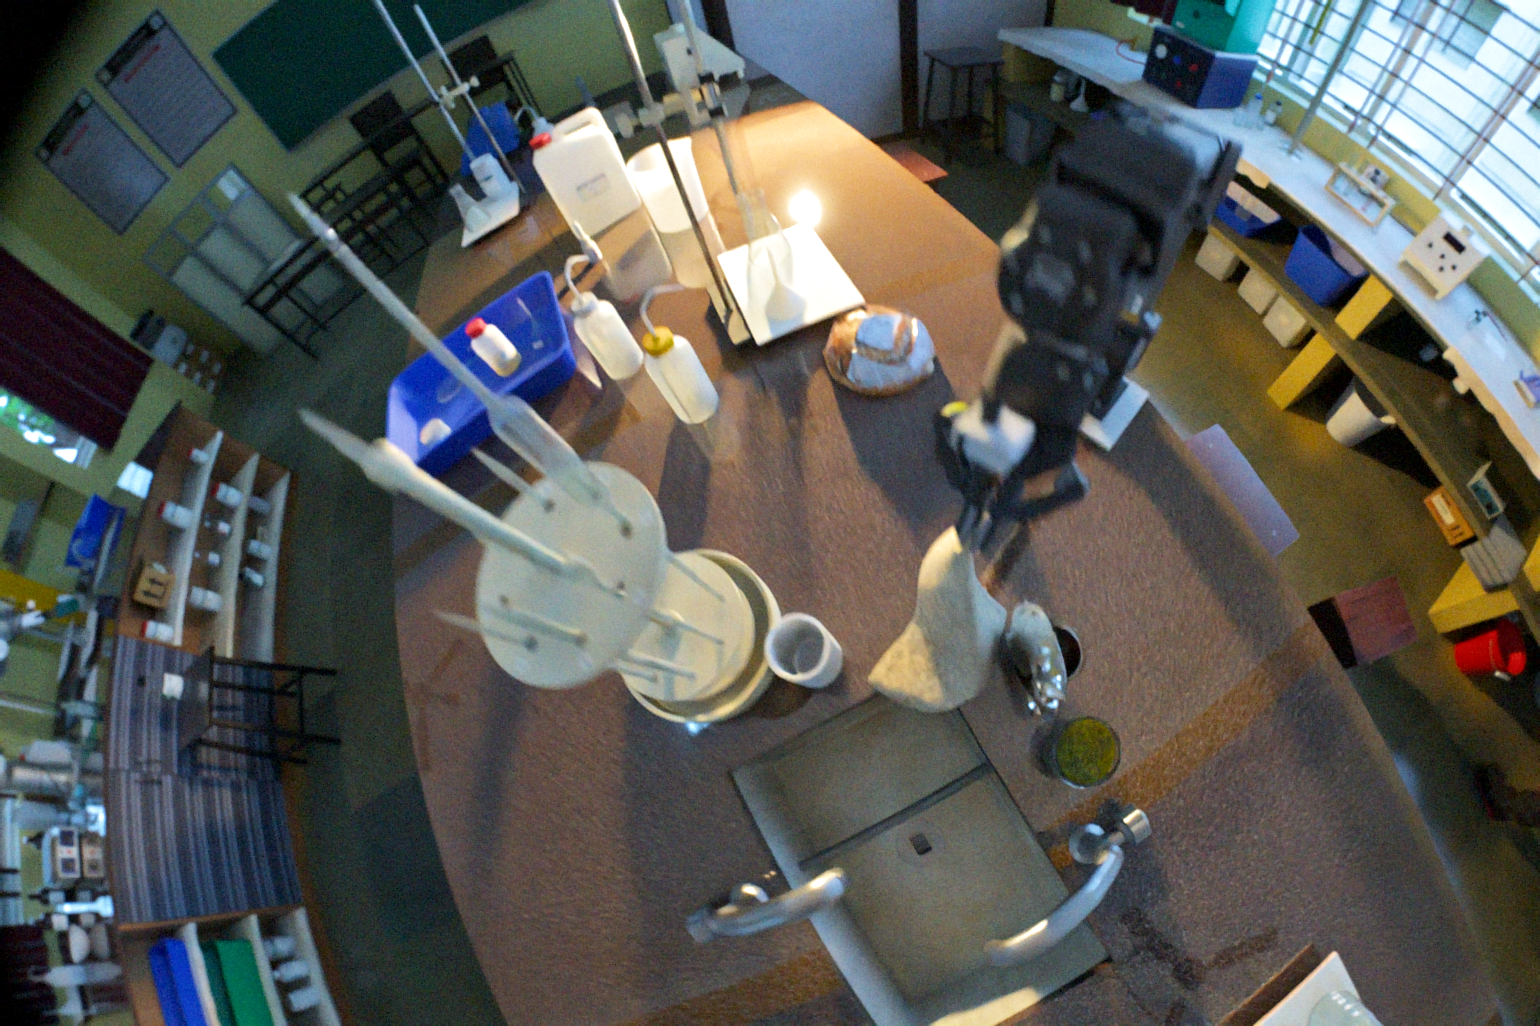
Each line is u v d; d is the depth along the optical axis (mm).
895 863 720
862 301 805
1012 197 2372
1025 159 2473
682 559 563
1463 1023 375
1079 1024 454
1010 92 2116
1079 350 295
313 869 1092
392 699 1401
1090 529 686
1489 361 1089
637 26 3008
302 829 1148
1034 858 715
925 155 2550
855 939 616
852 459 724
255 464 1478
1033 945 369
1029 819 553
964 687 573
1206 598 650
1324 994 418
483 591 335
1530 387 1043
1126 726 591
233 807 867
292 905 919
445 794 532
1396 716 1401
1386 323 1524
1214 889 511
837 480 712
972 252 897
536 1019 424
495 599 333
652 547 349
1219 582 658
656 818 545
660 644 527
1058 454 332
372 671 1435
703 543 678
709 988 468
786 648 585
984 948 395
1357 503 1716
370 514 1704
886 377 736
